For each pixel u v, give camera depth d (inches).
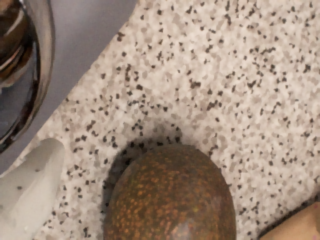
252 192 15.36
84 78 13.67
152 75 14.00
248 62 14.44
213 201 12.29
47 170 8.11
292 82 14.82
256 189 15.36
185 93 14.29
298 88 14.90
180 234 11.80
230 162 15.01
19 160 13.83
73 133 13.94
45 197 8.00
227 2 13.95
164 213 11.90
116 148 14.26
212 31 14.05
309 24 14.53
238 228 15.54
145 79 13.99
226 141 14.84
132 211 12.24
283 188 15.52
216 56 14.22
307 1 14.37
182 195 12.00
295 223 15.16
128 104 14.05
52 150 8.52
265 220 15.65
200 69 14.22
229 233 12.50
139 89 14.02
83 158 14.15
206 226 11.97
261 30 14.30
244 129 14.86
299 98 14.97
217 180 12.65
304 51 14.68
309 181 15.64
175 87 14.20
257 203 15.47
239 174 15.15
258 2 14.11
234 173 15.11
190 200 11.98
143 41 13.75
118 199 12.69
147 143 14.40
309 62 14.78
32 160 8.24
